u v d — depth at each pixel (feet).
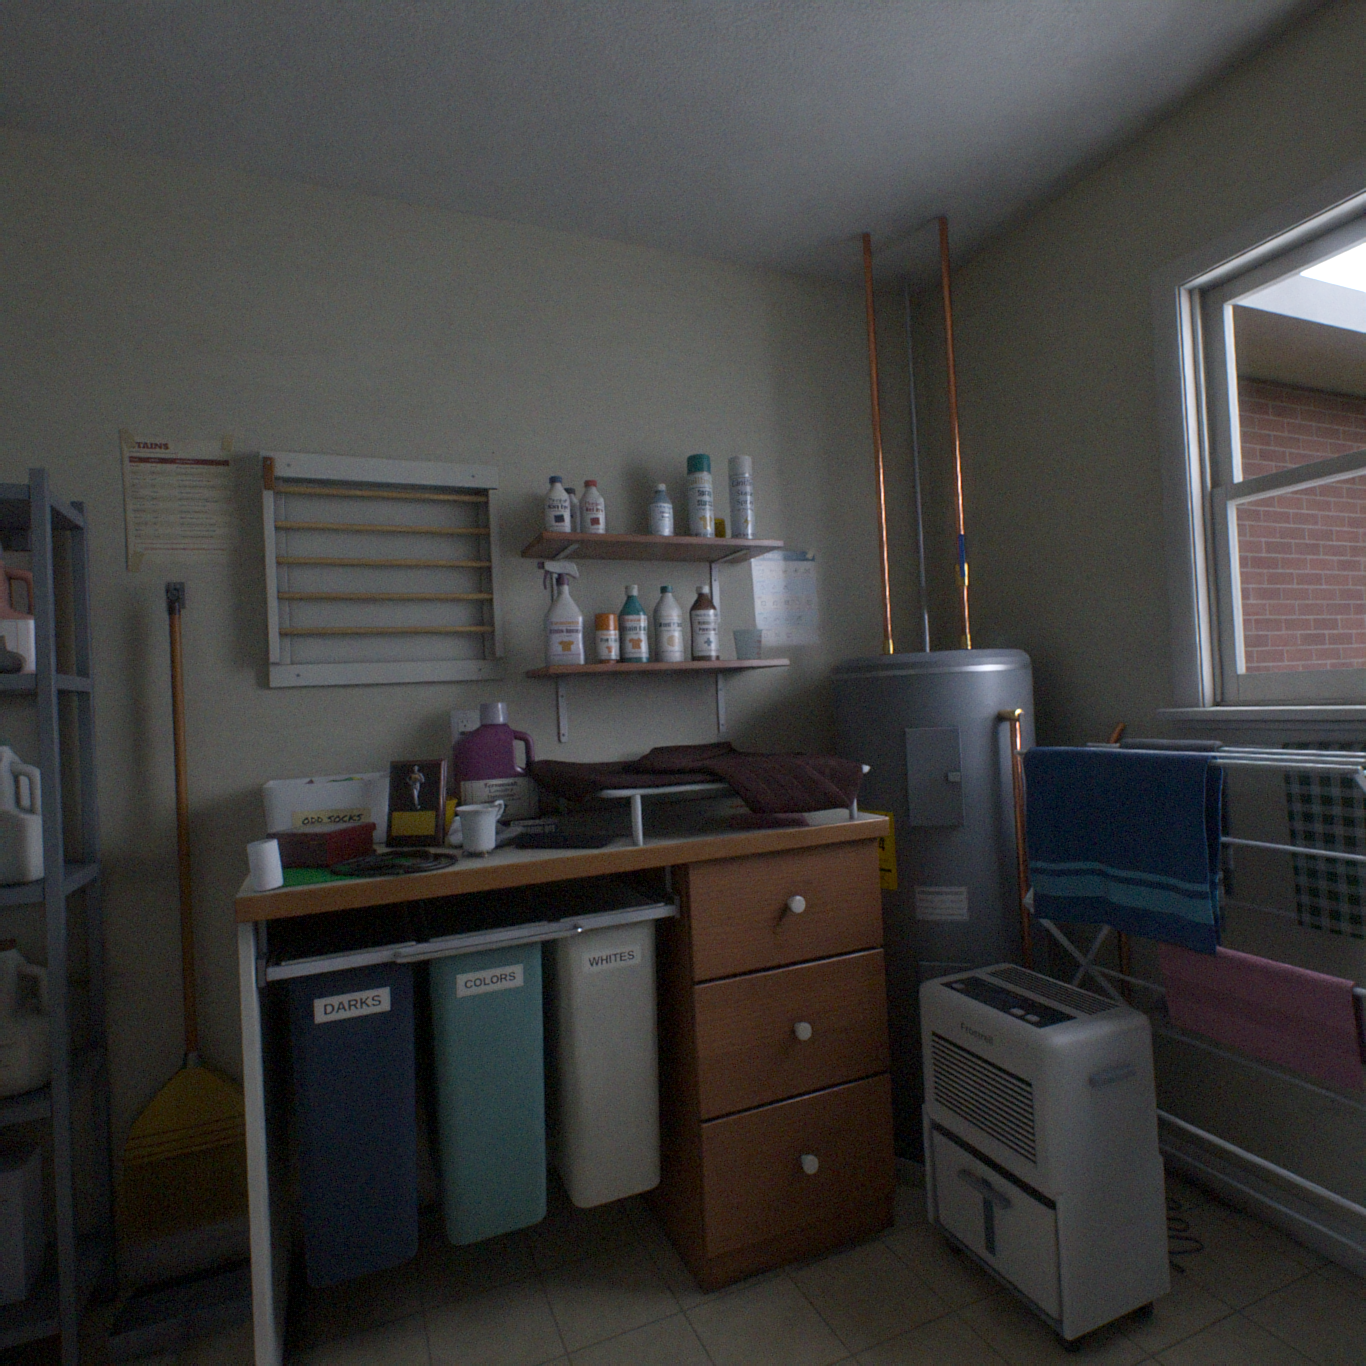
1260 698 5.690
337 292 6.299
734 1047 5.262
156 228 5.837
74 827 5.529
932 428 8.443
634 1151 5.170
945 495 8.304
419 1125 6.328
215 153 5.860
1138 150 6.211
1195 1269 5.213
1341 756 4.645
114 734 5.636
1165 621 6.159
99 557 5.636
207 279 5.953
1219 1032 4.640
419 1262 5.642
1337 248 5.242
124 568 5.692
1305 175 5.170
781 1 4.811
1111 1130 4.654
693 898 5.185
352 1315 5.174
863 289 8.260
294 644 6.077
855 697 6.716
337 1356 4.848
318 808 5.457
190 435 5.877
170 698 5.773
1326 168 5.061
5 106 5.324
